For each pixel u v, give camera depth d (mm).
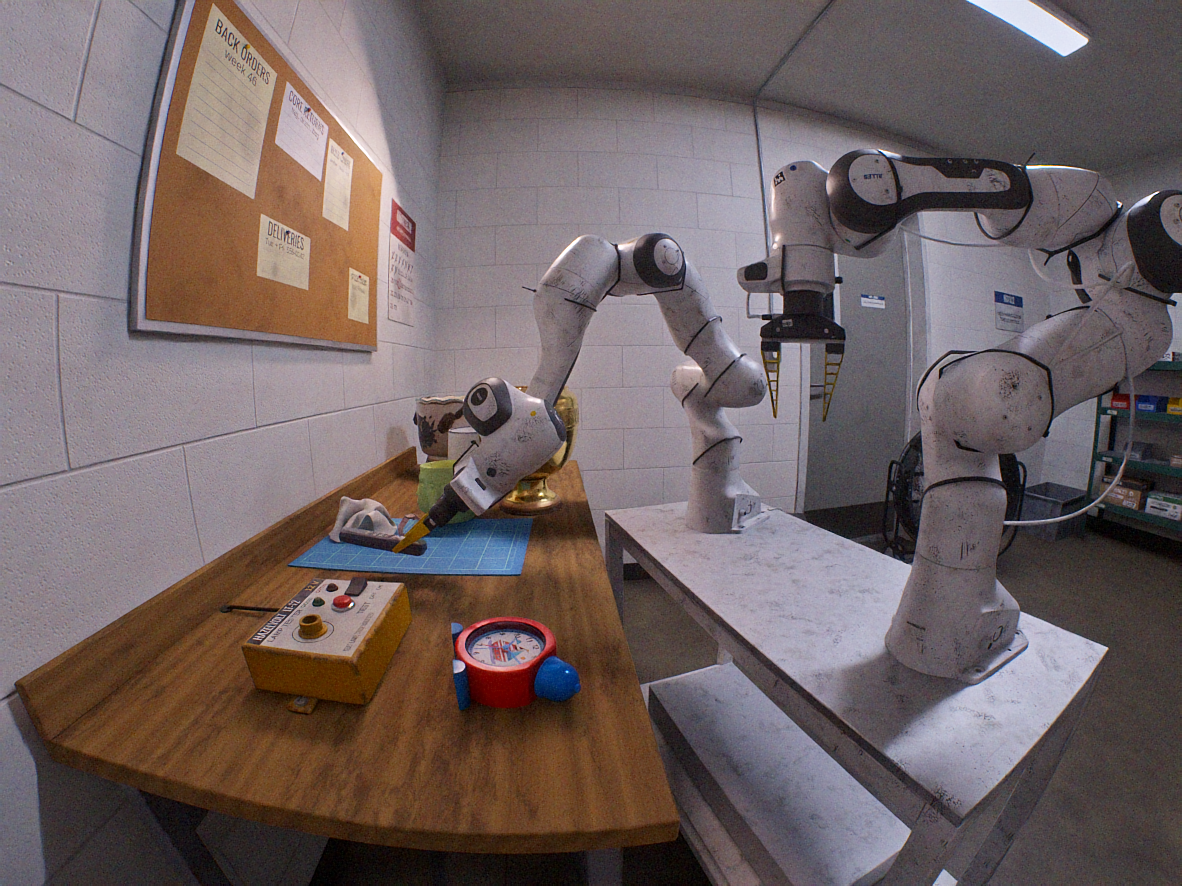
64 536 279
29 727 195
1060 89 1260
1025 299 2422
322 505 896
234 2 407
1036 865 478
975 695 351
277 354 766
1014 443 319
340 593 501
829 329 516
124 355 378
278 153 649
